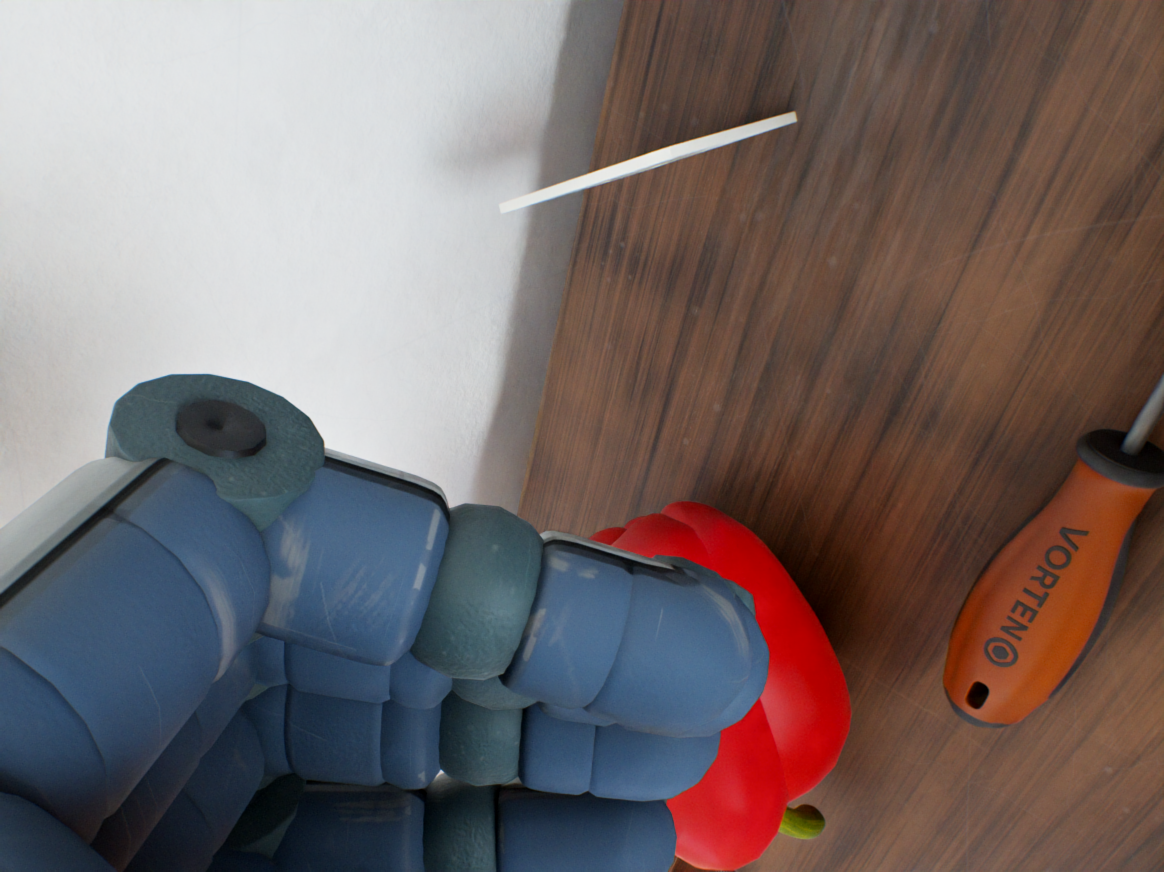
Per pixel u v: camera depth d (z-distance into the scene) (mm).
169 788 75
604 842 106
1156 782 250
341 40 241
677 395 300
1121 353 219
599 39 307
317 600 68
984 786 283
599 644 71
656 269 288
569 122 317
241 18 220
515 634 71
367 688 87
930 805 297
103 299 232
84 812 52
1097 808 263
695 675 72
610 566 73
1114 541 217
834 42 233
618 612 71
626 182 284
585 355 318
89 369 239
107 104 208
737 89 252
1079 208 213
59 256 218
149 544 59
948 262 235
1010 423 240
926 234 236
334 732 99
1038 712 263
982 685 254
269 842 108
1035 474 241
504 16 274
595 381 319
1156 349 214
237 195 243
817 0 232
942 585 268
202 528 62
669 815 110
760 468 291
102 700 53
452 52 268
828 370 265
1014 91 213
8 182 202
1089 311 220
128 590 56
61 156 207
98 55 202
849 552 282
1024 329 230
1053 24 204
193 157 229
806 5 234
